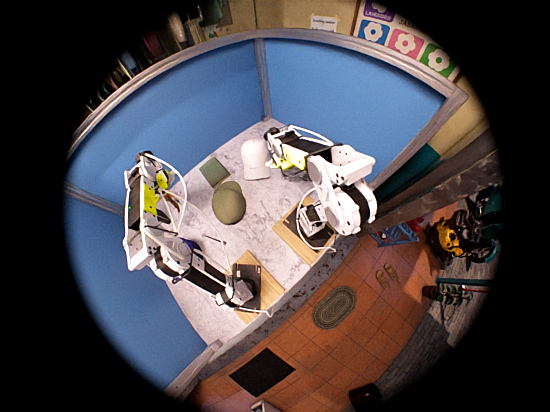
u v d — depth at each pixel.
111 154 0.318
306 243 0.532
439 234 1.150
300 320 1.145
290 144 0.296
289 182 0.688
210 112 0.584
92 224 0.278
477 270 1.041
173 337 0.311
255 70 0.556
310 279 1.302
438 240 1.175
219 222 0.620
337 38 0.247
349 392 0.718
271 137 0.338
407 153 0.374
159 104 0.369
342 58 0.312
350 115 0.480
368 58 0.258
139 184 0.226
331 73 0.387
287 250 0.568
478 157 0.226
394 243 1.097
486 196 1.177
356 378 0.802
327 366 0.910
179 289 0.497
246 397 0.742
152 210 0.217
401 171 0.860
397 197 0.743
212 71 0.425
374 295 1.188
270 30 0.326
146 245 0.163
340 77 0.377
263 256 0.560
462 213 0.884
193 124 0.562
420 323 0.962
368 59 0.261
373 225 1.068
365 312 1.126
